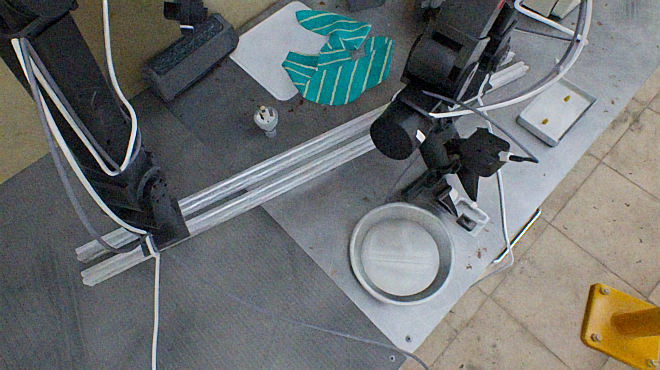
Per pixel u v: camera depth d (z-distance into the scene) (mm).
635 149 1637
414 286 537
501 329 1334
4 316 543
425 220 566
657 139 1656
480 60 562
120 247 585
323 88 702
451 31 403
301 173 614
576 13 782
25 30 277
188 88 718
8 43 300
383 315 533
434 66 424
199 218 580
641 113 1717
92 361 515
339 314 535
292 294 548
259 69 732
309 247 578
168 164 646
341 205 607
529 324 1339
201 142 665
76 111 350
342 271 561
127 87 704
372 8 802
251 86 717
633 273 1408
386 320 530
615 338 1284
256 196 594
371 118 654
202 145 662
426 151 516
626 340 1280
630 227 1486
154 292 553
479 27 392
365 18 789
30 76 278
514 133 659
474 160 450
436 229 557
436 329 1339
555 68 411
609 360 1284
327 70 719
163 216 503
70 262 575
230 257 573
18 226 603
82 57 340
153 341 519
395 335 521
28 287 560
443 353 1305
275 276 560
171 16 550
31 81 279
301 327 528
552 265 1428
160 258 576
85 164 422
